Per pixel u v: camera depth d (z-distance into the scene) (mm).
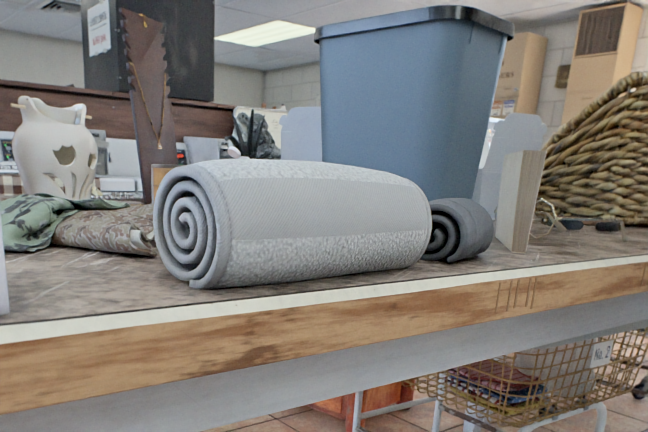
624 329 1344
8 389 293
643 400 2803
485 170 1120
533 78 5042
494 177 1134
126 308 328
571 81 4683
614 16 4586
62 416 432
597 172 1083
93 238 517
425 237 487
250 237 368
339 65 936
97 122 2937
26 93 2719
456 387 1355
